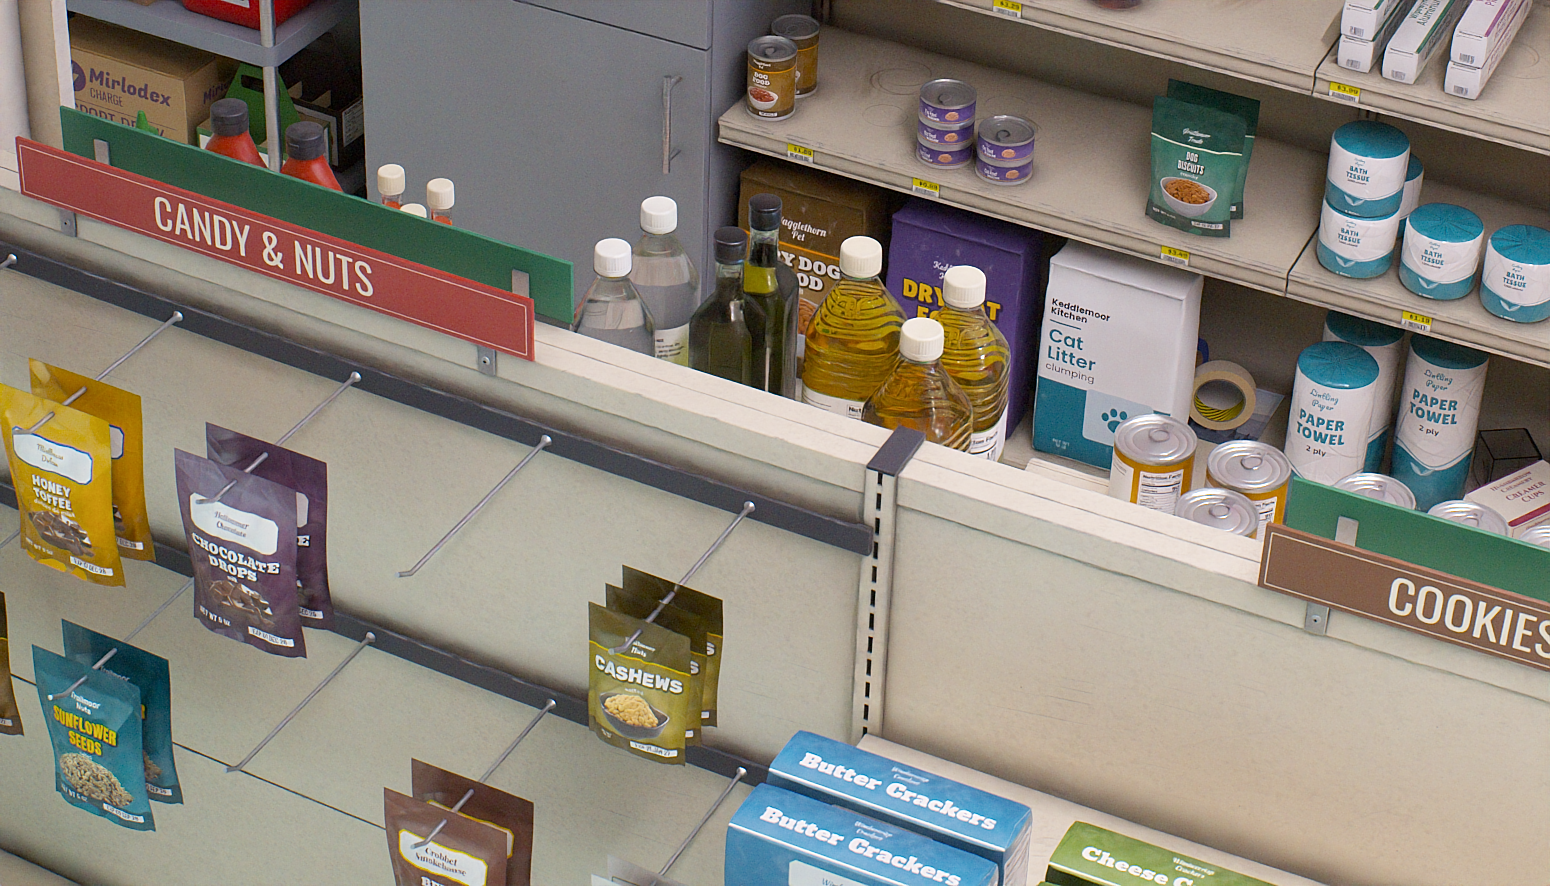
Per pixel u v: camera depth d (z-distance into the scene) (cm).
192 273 268.6
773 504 248.0
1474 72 400.5
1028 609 243.0
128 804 273.5
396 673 280.3
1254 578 232.1
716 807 258.7
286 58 489.5
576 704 268.8
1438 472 444.0
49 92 334.6
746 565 254.5
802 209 459.4
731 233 274.4
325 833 295.8
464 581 270.6
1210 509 258.1
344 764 289.7
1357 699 232.5
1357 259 420.9
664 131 454.5
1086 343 446.1
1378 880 239.3
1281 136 458.1
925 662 250.3
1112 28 419.6
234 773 298.2
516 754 277.8
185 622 291.1
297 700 288.6
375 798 289.8
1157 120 428.0
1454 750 230.5
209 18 497.9
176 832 307.2
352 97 523.1
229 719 294.7
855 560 248.8
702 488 250.7
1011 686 247.3
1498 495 437.1
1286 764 238.3
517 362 255.5
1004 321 451.4
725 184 469.0
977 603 245.1
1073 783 249.0
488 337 254.5
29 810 317.8
